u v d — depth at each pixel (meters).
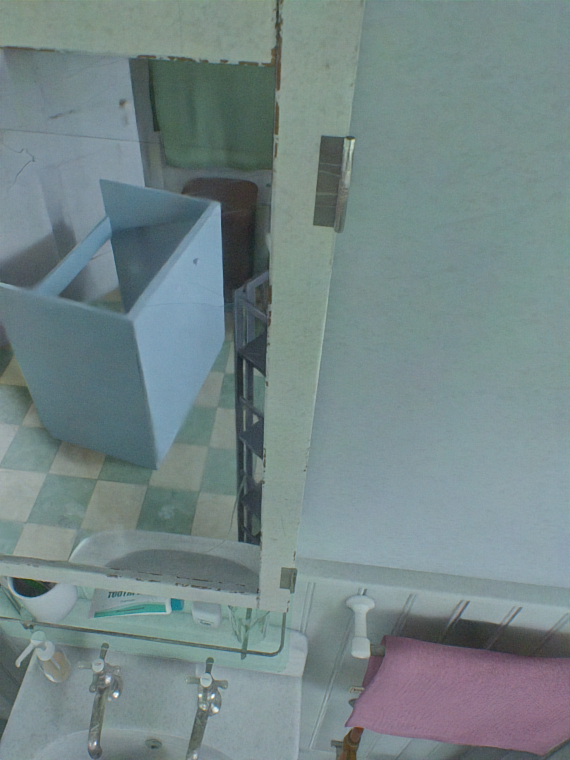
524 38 0.346
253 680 1.064
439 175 0.411
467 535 0.741
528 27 0.342
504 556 0.768
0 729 1.698
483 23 0.343
